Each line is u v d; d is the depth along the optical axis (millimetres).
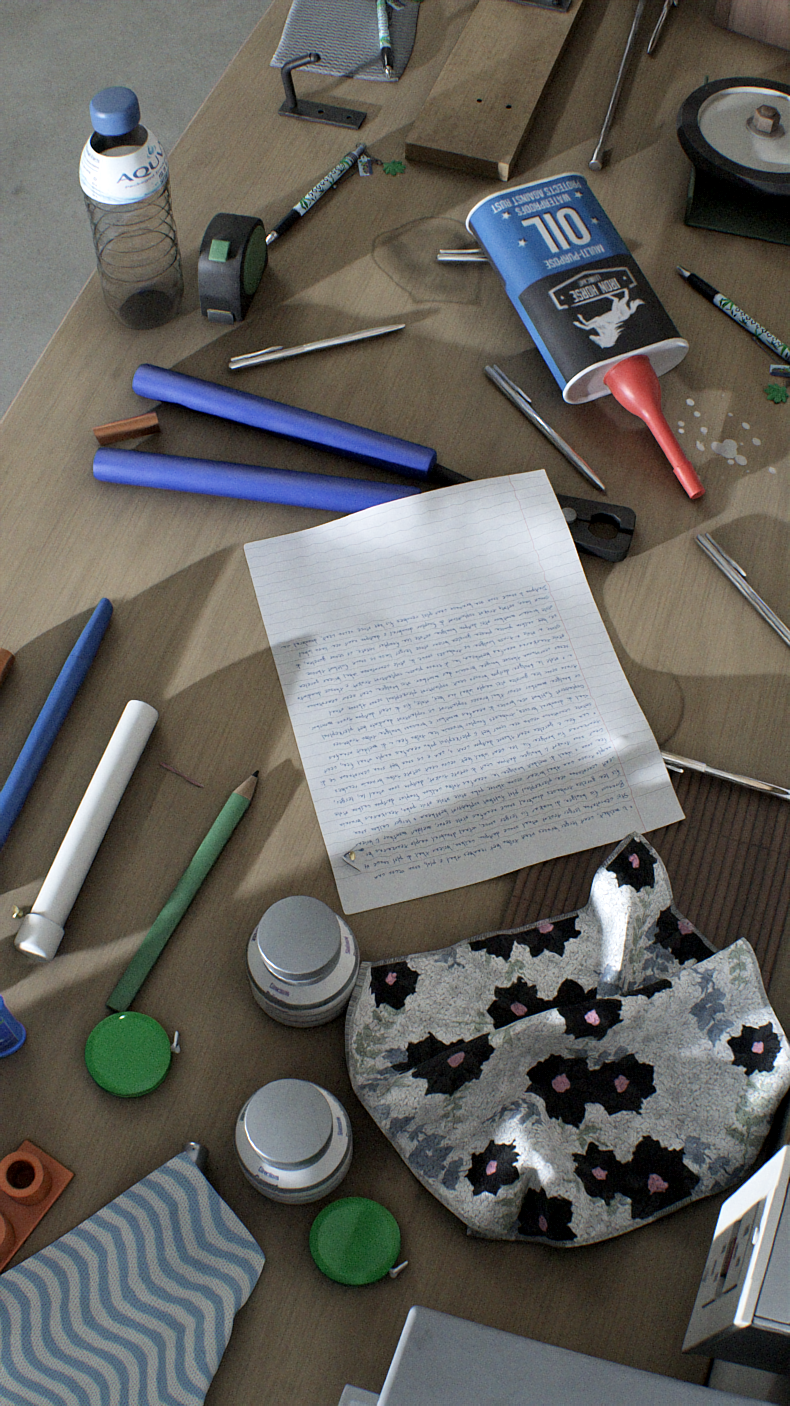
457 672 1000
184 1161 810
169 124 2618
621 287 1095
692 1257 813
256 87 1299
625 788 951
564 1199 804
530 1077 856
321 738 975
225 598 1028
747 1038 868
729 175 1177
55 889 897
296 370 1129
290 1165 776
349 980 854
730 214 1217
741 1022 874
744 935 906
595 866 928
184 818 947
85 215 2498
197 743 973
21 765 944
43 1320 789
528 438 1098
